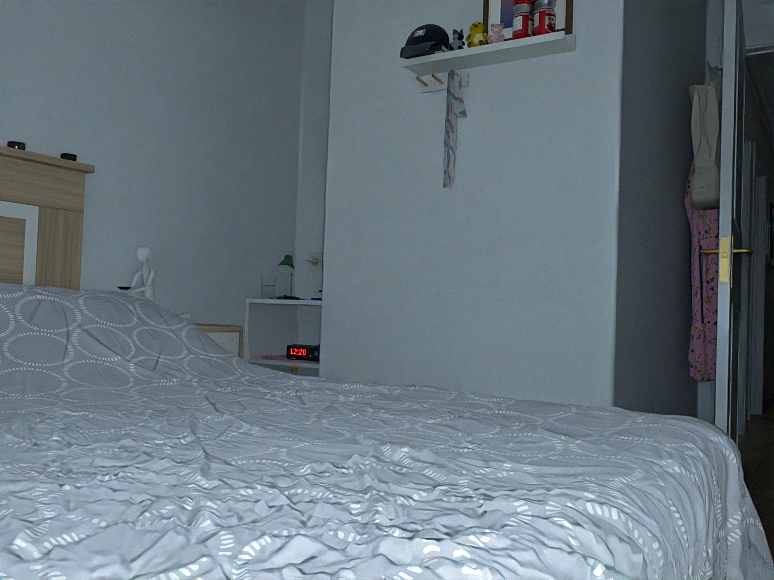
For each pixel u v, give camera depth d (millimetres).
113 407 1198
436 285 2438
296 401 1366
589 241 2168
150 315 1787
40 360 1439
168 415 1126
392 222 2542
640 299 2383
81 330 1581
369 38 2629
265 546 521
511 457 904
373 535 558
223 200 2943
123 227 2535
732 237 2496
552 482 761
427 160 2478
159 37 2656
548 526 572
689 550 806
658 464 898
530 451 948
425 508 654
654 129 2522
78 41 2376
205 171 2858
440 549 497
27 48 2228
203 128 2846
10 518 562
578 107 2204
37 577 459
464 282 2383
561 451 952
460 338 2382
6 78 2174
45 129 2282
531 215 2269
